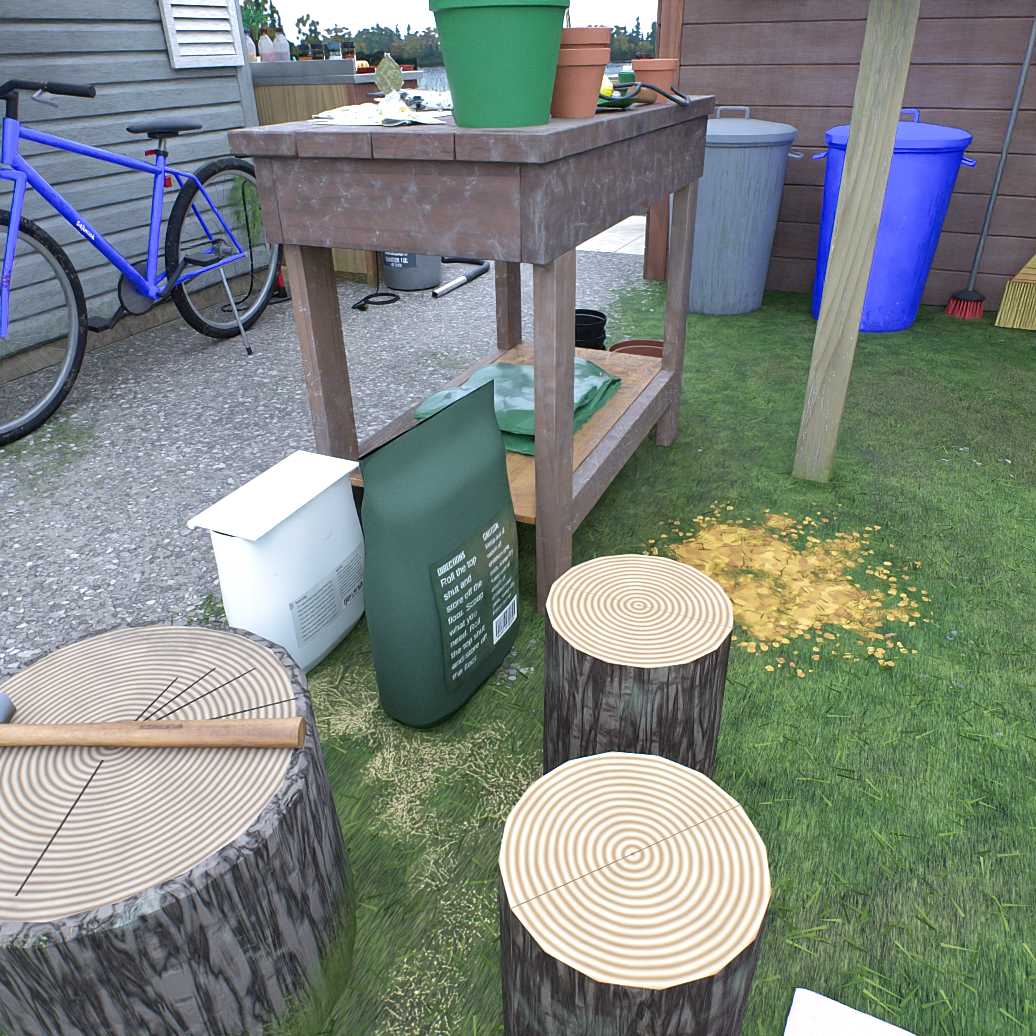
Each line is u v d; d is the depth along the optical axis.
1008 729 1.252
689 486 1.978
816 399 1.885
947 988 0.907
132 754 0.806
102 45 2.796
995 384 2.523
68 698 0.879
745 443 2.184
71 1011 0.684
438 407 1.721
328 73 3.338
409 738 1.268
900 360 2.731
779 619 1.510
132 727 0.804
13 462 2.193
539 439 1.348
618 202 1.393
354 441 1.637
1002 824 1.099
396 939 0.979
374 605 1.153
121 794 0.761
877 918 0.985
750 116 3.244
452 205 1.168
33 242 2.181
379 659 1.211
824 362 1.837
